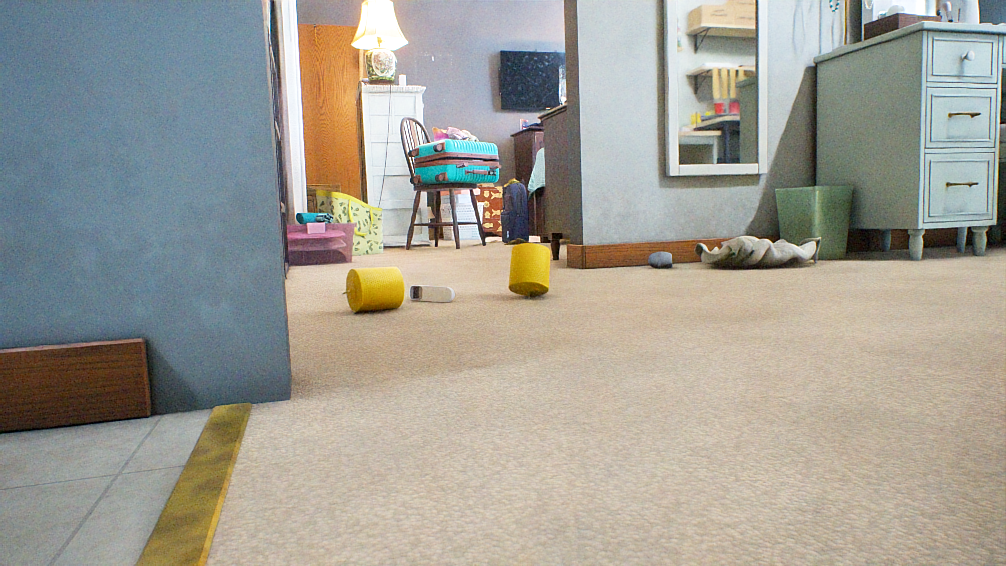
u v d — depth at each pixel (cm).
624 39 231.7
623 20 231.0
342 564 38.3
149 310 69.7
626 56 232.4
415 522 43.2
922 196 214.0
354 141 627.8
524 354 94.1
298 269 287.3
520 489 47.8
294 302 167.0
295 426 64.7
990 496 43.8
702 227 246.6
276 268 73.0
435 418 65.6
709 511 43.2
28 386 66.1
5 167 65.0
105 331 68.7
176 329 70.6
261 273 72.6
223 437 61.2
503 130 681.5
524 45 680.6
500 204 633.1
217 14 69.3
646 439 57.3
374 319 133.0
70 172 66.6
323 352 101.1
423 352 98.2
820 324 108.9
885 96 223.5
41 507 47.8
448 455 55.2
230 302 71.9
